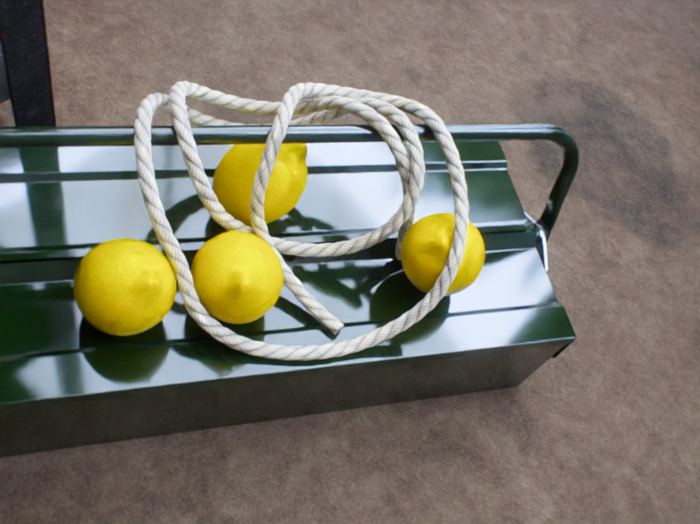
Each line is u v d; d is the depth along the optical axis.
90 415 0.503
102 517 0.533
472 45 0.900
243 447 0.584
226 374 0.500
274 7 0.847
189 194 0.570
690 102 0.951
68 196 0.543
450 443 0.630
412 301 0.574
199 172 0.472
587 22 0.983
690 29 1.035
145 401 0.503
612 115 0.899
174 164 0.576
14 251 0.502
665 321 0.757
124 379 0.481
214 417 0.563
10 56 0.518
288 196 0.526
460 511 0.602
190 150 0.467
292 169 0.522
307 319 0.543
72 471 0.544
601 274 0.767
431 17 0.908
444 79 0.857
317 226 0.584
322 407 0.599
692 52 1.008
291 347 0.512
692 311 0.773
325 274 0.567
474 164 0.657
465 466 0.623
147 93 0.739
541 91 0.889
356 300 0.562
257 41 0.813
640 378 0.713
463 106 0.842
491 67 0.889
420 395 0.630
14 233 0.517
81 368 0.478
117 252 0.452
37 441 0.524
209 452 0.576
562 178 0.603
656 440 0.682
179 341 0.506
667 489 0.659
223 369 0.501
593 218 0.805
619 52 0.967
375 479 0.598
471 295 0.590
